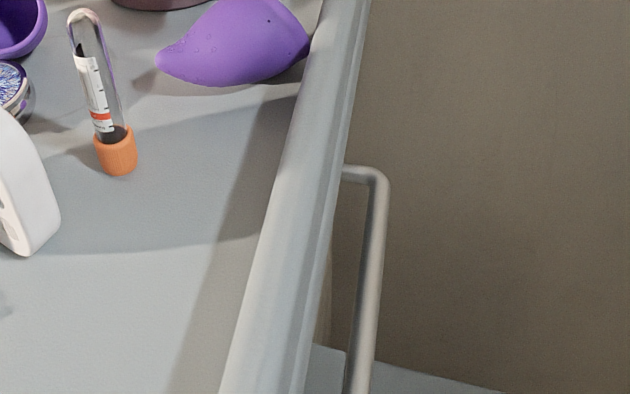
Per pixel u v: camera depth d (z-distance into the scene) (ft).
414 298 2.523
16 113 1.022
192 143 0.942
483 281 2.323
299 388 0.692
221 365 0.681
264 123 0.945
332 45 0.887
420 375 1.353
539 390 2.593
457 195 2.118
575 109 1.773
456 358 2.663
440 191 2.134
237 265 0.770
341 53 0.881
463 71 1.827
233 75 0.953
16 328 0.762
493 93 1.835
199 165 0.906
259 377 0.560
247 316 0.607
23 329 0.759
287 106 0.963
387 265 2.461
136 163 0.928
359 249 2.463
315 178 0.724
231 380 0.564
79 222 0.868
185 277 0.771
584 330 2.290
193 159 0.917
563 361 2.433
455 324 2.530
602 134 1.790
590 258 2.078
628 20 1.575
